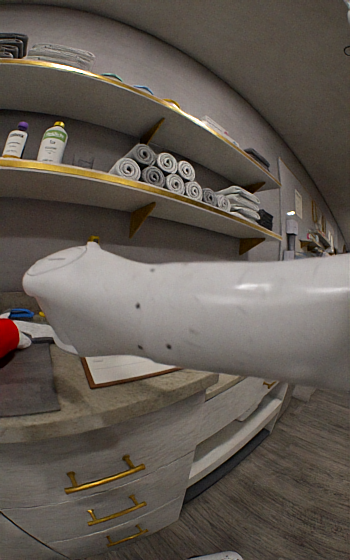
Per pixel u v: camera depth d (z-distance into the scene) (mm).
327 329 77
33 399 175
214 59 751
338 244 4029
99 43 438
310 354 82
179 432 306
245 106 1112
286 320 87
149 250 779
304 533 235
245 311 97
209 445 652
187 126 575
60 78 295
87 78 321
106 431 216
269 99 1039
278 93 942
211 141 658
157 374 284
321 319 78
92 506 198
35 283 139
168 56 663
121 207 628
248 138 1141
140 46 555
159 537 338
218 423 478
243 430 732
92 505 198
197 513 466
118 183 434
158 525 332
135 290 127
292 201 1616
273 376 99
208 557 149
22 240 494
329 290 79
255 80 876
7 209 448
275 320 90
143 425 253
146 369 295
